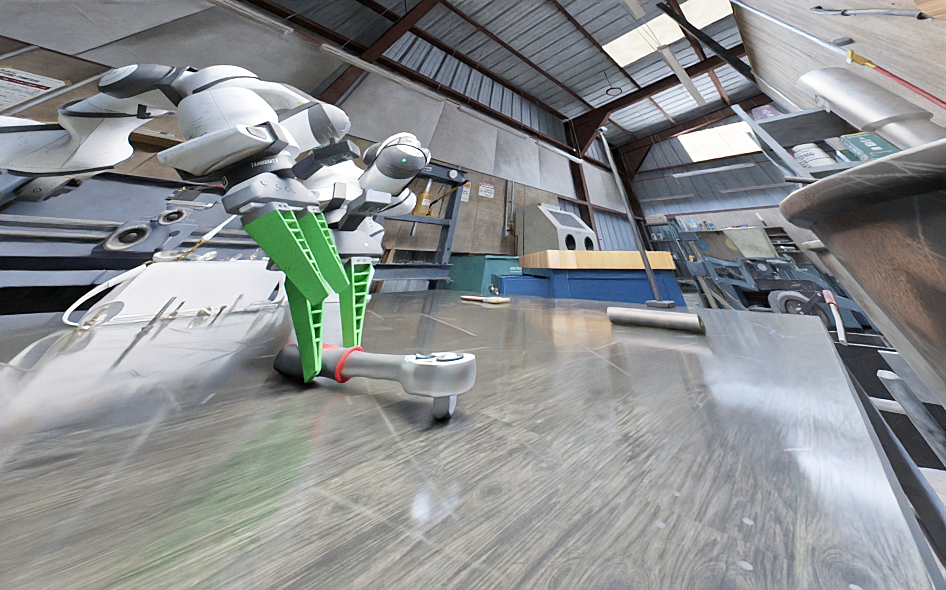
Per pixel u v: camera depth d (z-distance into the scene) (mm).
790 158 1193
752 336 378
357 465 130
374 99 2806
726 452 141
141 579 82
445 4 3668
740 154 5758
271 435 152
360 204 349
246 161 288
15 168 507
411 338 357
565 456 137
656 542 94
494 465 130
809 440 151
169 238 1041
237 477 122
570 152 5691
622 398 198
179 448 141
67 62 1400
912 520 114
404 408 182
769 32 1418
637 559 89
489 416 173
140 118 560
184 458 134
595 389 212
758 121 1377
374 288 1814
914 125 451
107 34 1678
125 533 96
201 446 143
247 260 615
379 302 701
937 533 350
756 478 123
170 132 1521
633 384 221
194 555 89
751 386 219
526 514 105
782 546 93
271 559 88
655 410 181
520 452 140
